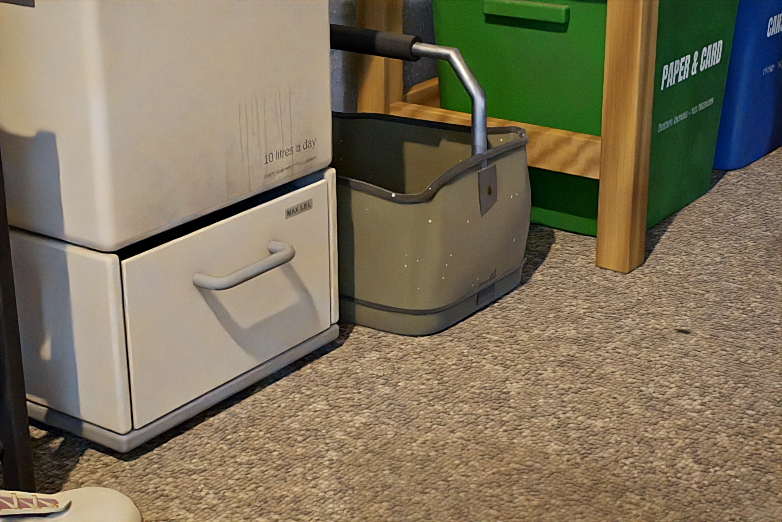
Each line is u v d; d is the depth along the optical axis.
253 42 1.275
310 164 1.376
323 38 1.353
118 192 1.178
